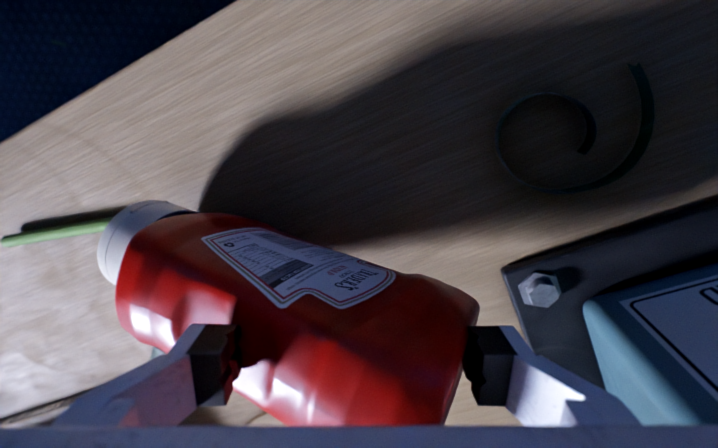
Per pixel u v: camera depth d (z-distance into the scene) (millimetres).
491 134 172
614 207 177
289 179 191
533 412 95
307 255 149
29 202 215
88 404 77
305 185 191
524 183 174
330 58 168
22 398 278
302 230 201
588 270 181
